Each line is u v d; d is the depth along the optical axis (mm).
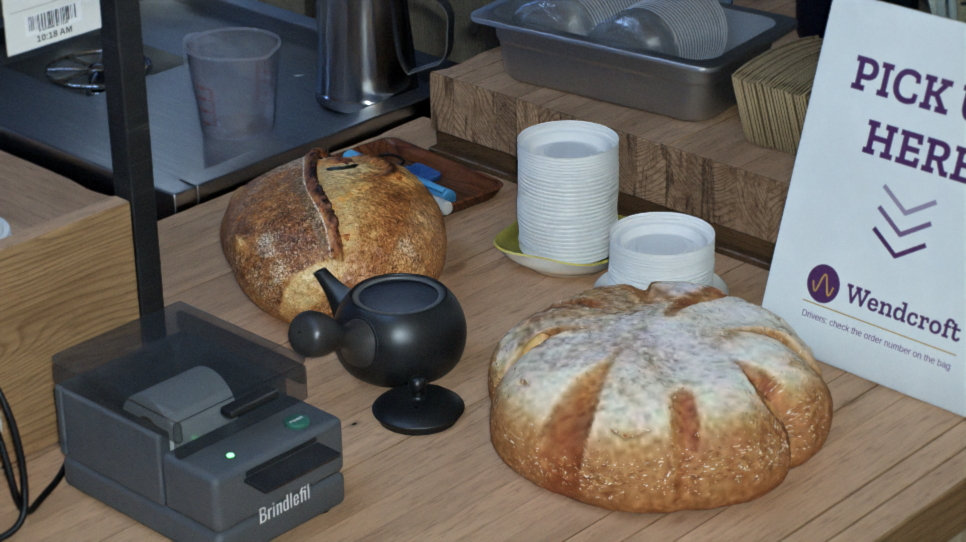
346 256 1850
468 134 2192
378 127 2283
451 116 2200
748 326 1698
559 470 1617
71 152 2204
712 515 1619
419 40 4519
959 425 1730
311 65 2465
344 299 1801
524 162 1947
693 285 1762
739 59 2040
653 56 2038
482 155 2192
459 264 1999
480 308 1921
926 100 1753
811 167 1824
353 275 1849
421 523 1616
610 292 1757
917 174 1760
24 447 1695
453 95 2190
